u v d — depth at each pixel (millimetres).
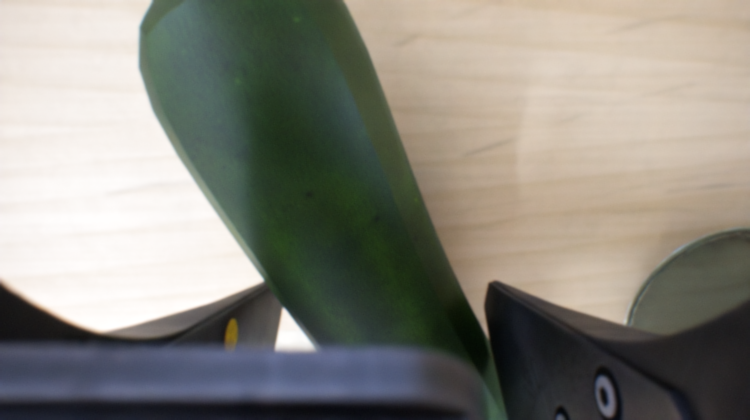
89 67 141
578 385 86
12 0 135
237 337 111
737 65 146
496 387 141
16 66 141
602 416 77
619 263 167
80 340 58
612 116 150
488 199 158
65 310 167
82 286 164
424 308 125
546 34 142
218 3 86
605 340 78
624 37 143
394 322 122
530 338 109
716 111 151
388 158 111
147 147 149
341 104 98
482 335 144
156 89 94
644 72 146
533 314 107
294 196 102
